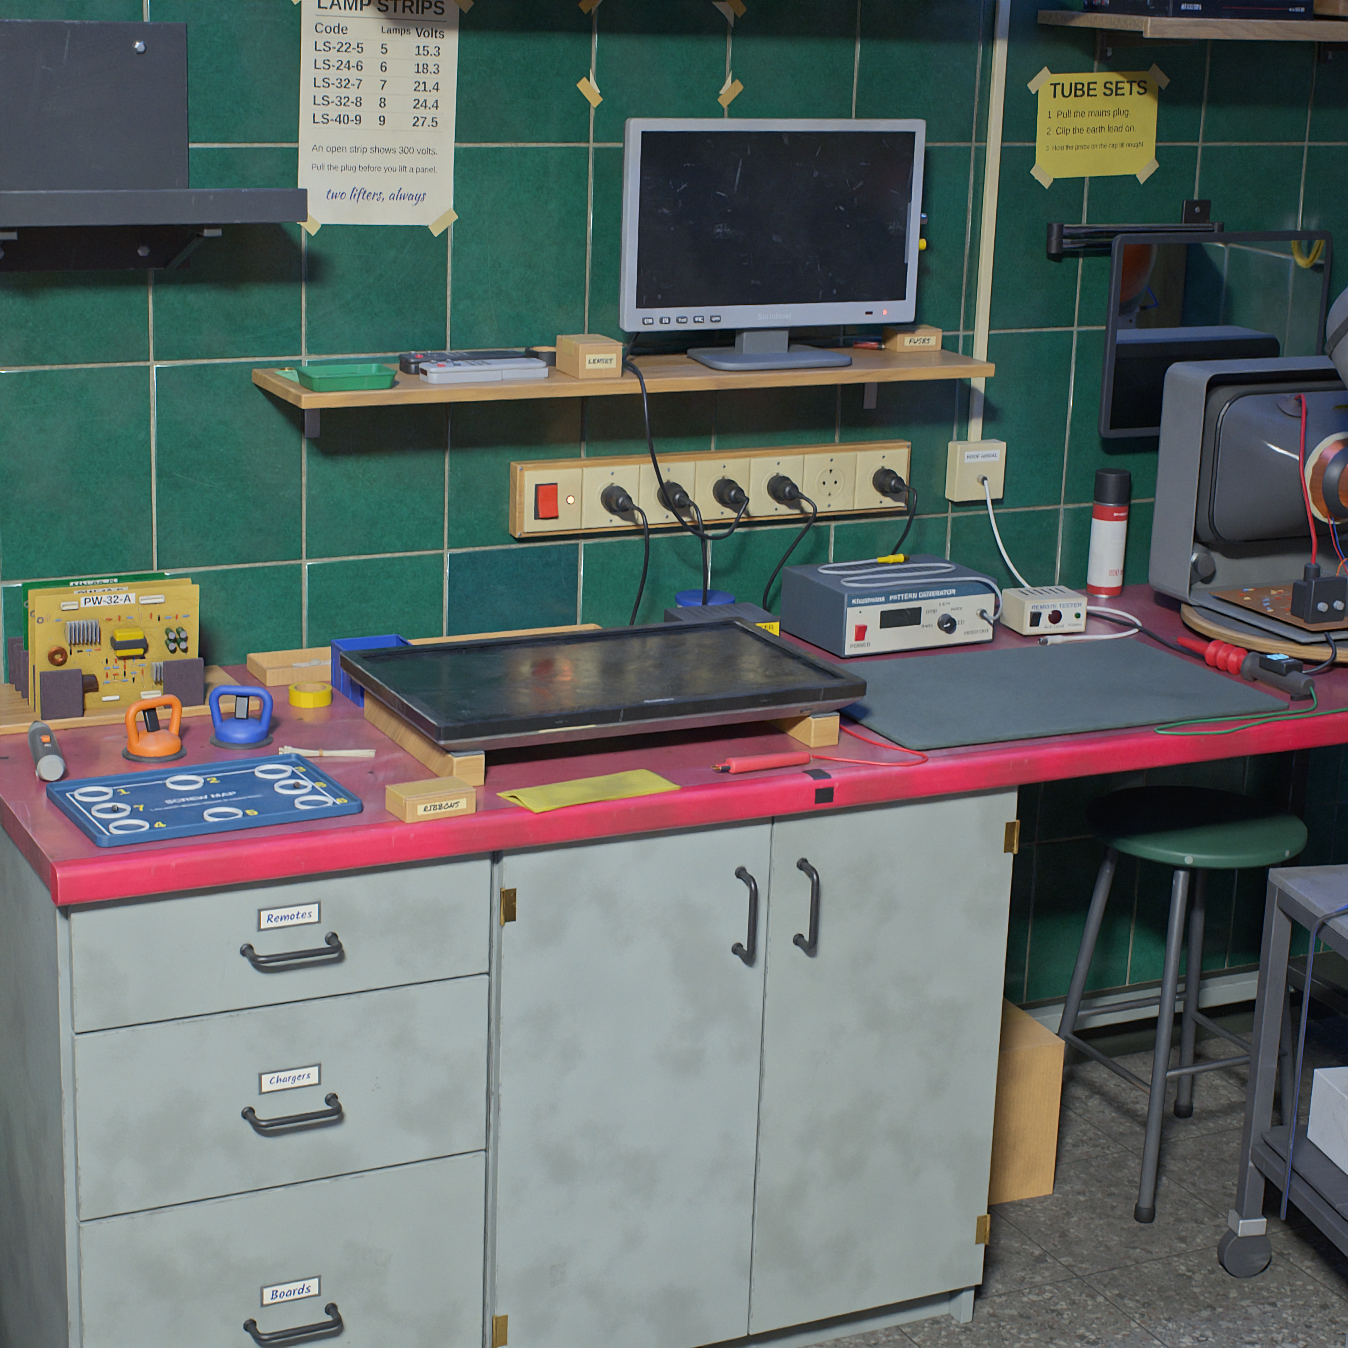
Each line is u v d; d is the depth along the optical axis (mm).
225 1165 2915
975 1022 3330
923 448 3873
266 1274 2973
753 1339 3366
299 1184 2966
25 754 3076
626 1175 3154
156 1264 2909
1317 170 4061
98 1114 2832
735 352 3590
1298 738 3406
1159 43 3711
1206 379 3721
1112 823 3763
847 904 3196
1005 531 3975
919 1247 3384
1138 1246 3703
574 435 3618
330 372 3301
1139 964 4312
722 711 3121
